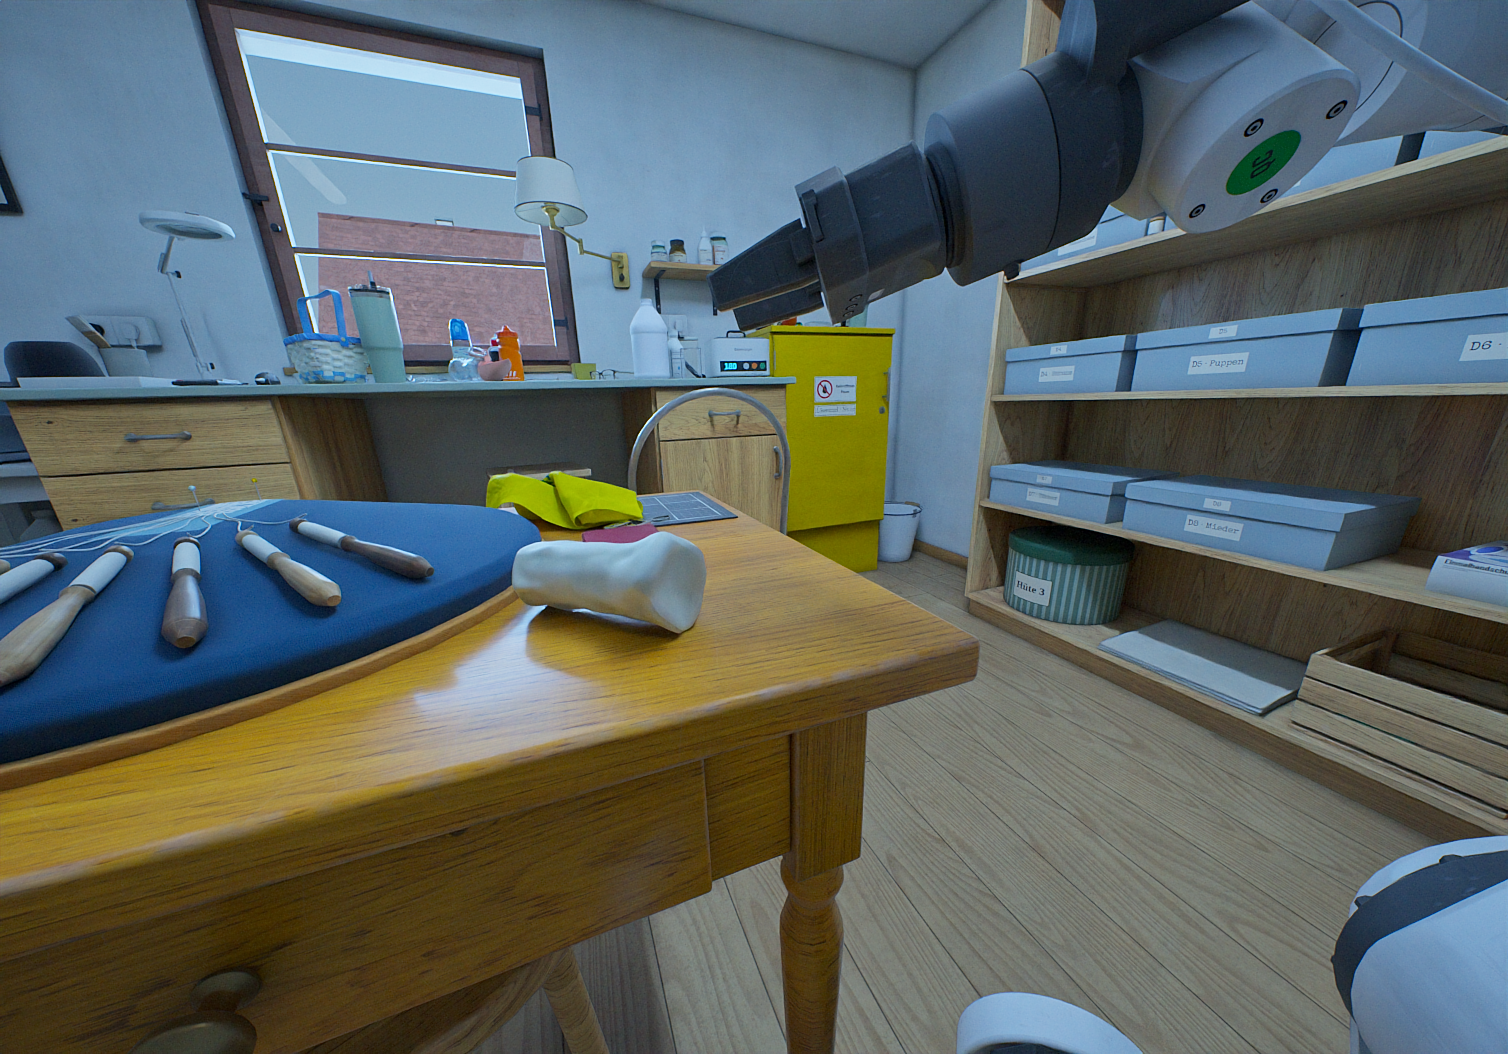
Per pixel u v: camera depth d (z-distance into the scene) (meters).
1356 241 1.149
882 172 0.252
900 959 0.761
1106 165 0.238
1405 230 1.083
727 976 0.746
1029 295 1.629
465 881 0.214
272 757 0.195
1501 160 0.799
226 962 0.187
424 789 0.181
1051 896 0.848
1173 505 1.240
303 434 1.362
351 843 0.176
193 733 0.208
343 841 0.175
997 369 1.661
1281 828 0.963
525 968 0.352
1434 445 1.086
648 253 2.099
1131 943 0.773
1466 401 1.041
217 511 0.360
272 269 1.736
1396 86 0.235
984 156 0.241
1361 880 0.858
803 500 2.158
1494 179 0.876
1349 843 0.928
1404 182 0.876
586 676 0.245
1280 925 0.791
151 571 0.264
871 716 1.340
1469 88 0.214
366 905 0.201
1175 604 1.595
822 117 2.210
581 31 1.826
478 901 0.219
